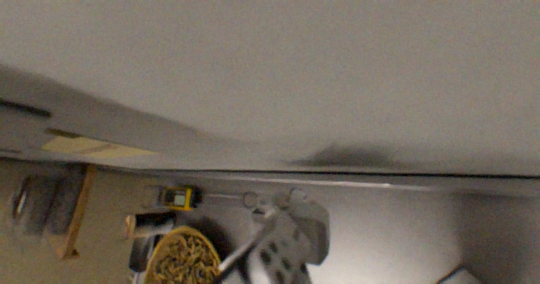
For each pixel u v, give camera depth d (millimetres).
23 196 595
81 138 211
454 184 212
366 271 295
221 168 419
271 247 99
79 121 146
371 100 75
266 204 174
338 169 268
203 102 91
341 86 67
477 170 187
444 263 249
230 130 132
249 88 75
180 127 136
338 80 64
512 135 96
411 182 235
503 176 205
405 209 285
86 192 630
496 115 77
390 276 277
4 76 84
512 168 165
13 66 75
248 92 78
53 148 332
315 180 308
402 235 280
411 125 95
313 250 140
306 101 81
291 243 109
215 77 69
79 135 193
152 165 522
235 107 93
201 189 586
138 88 83
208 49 55
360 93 71
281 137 137
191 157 288
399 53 50
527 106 69
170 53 58
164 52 58
